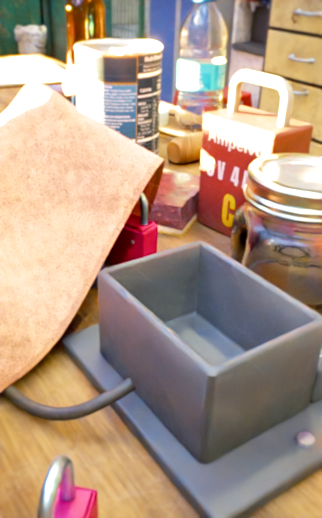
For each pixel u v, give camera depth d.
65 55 5.239
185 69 0.651
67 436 0.257
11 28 5.150
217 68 0.647
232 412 0.228
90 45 0.570
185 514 0.224
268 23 2.424
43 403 0.276
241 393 0.225
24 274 0.296
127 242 0.376
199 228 0.453
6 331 0.270
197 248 0.301
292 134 0.385
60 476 0.166
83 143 0.312
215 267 0.295
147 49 0.560
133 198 0.317
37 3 5.187
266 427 0.250
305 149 0.404
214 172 0.428
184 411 0.233
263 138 0.381
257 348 0.223
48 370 0.297
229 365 0.214
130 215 0.382
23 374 0.278
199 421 0.225
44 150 0.308
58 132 0.309
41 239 0.307
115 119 0.548
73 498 0.185
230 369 0.213
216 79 0.652
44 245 0.307
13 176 0.300
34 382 0.289
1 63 1.052
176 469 0.233
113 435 0.259
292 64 2.353
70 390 0.284
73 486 0.183
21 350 0.277
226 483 0.228
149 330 0.241
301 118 2.388
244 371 0.219
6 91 0.854
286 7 2.301
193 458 0.238
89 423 0.265
